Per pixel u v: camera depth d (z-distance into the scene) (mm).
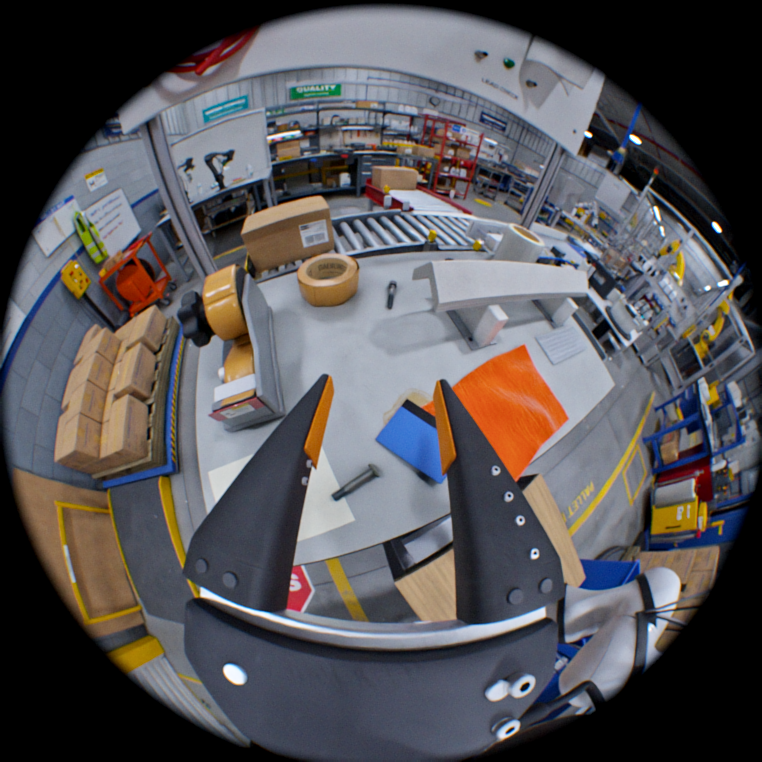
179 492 882
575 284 339
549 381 338
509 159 4280
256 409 230
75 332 512
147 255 1493
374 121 1782
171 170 95
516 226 397
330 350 327
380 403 296
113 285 959
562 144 151
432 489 251
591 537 890
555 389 332
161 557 613
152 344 976
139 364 821
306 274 337
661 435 1001
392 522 231
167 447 914
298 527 55
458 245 913
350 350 329
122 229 827
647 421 1386
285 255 713
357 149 2181
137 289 1162
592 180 3151
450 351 344
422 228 914
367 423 283
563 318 385
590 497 1036
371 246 824
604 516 954
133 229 1031
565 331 412
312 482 244
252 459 58
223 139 921
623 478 1088
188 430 1064
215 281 201
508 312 407
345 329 347
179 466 953
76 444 323
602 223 4004
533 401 307
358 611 739
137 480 773
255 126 973
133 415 708
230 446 250
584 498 1035
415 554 717
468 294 266
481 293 271
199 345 239
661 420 1426
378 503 240
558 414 306
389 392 304
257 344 233
